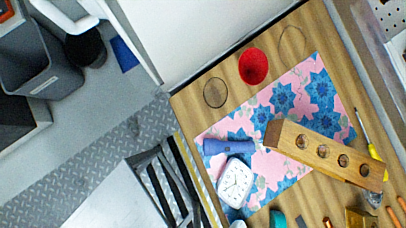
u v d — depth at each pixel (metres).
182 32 0.464
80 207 0.781
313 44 0.825
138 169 1.549
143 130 1.701
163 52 0.493
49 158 1.687
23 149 1.691
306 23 0.829
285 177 0.793
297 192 0.792
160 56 0.502
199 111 0.808
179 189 1.674
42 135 1.698
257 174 0.794
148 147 1.693
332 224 0.785
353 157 0.651
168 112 1.710
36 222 1.657
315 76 0.816
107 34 1.747
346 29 0.791
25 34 1.363
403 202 0.777
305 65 0.819
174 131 1.701
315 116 0.807
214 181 0.791
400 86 0.688
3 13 0.966
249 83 0.736
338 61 0.821
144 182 1.677
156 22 0.368
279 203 0.789
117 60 1.693
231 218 0.784
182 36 0.481
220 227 1.658
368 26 0.708
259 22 0.784
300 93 0.812
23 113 1.421
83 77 1.701
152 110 1.710
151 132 1.700
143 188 0.791
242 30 0.737
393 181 0.795
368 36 0.722
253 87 0.814
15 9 0.994
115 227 0.777
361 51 0.769
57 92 1.571
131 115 1.708
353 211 0.757
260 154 0.797
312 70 0.817
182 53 0.573
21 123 1.367
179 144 1.694
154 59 0.496
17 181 1.676
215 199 0.789
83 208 0.781
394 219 0.774
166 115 1.708
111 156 1.688
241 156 0.797
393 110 0.744
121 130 1.700
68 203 1.666
